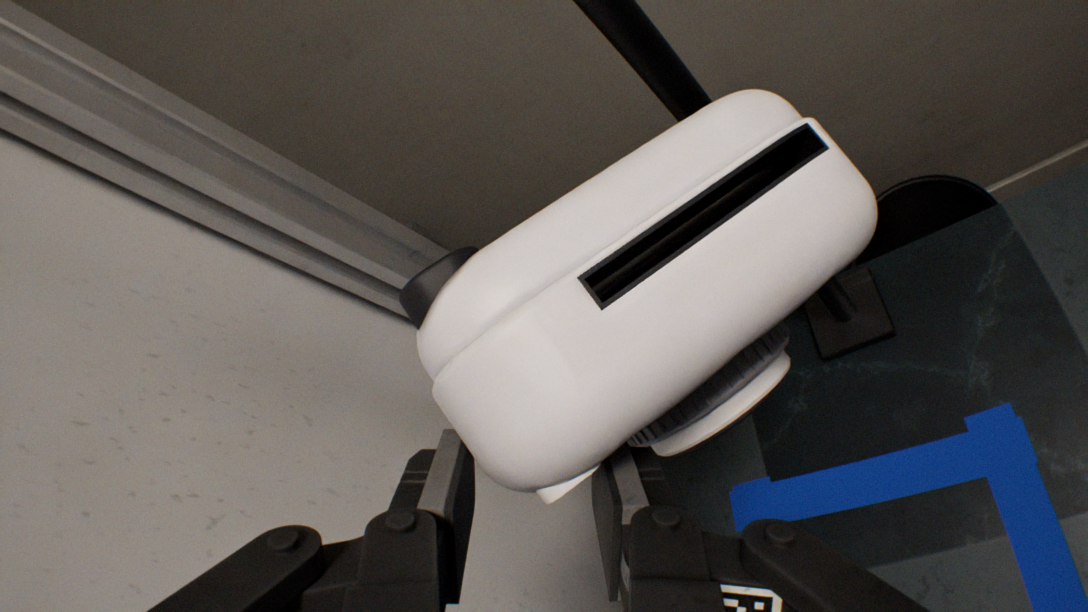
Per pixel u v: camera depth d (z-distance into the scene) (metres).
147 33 0.617
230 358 0.309
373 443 0.354
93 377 0.242
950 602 0.325
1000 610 0.304
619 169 0.108
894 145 0.889
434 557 0.086
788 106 0.115
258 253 0.340
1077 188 0.359
